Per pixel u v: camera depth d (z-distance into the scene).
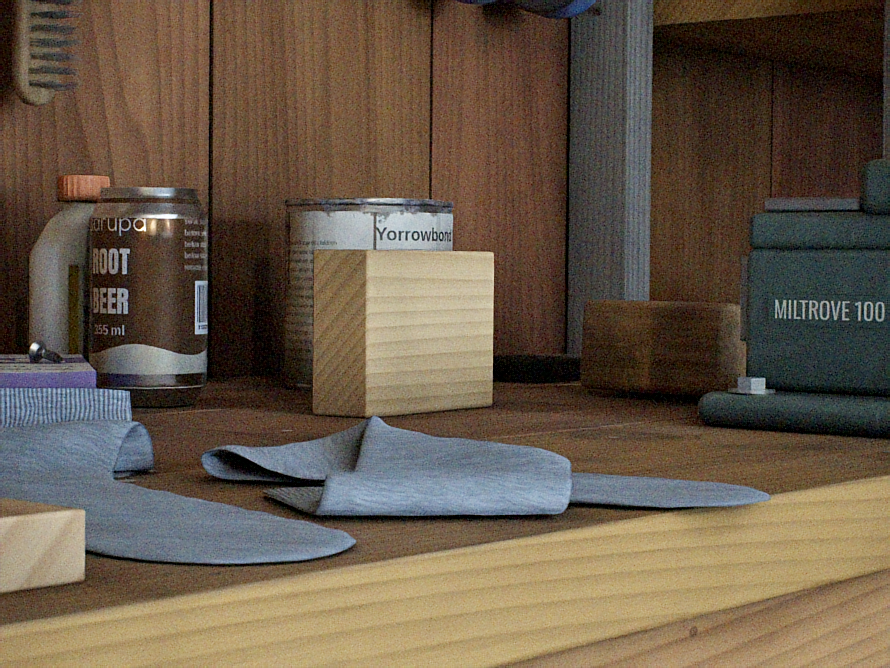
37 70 1.202
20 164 1.269
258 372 1.443
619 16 1.693
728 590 0.694
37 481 0.712
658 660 0.707
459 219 1.619
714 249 1.929
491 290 1.139
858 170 2.156
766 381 1.028
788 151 2.036
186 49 1.378
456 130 1.613
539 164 1.702
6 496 0.666
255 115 1.432
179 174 1.377
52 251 1.153
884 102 1.541
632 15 1.690
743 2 1.661
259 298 1.441
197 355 1.115
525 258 1.691
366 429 0.768
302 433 0.955
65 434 0.751
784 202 1.033
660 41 1.844
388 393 1.060
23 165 1.271
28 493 0.675
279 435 0.943
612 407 1.148
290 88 1.460
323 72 1.487
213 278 1.404
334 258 1.056
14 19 1.209
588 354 1.241
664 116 1.853
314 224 1.261
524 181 1.686
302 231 1.269
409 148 1.567
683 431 0.988
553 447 0.895
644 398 1.227
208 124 1.397
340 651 0.537
